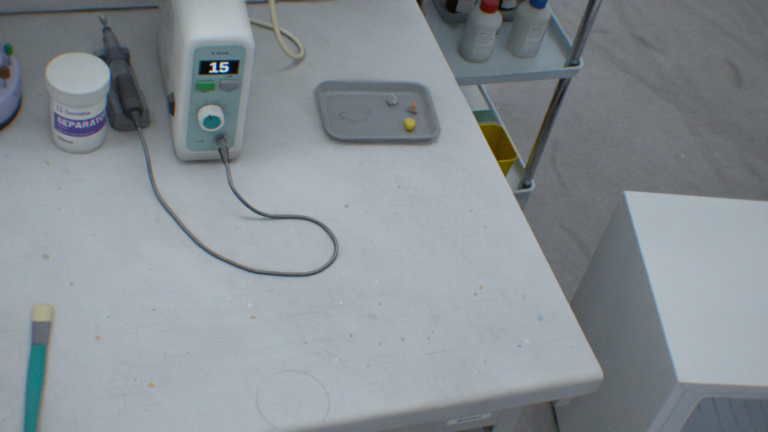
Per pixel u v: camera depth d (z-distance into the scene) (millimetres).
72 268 1270
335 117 1503
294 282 1312
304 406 1206
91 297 1249
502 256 1396
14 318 1213
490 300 1347
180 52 1300
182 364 1213
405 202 1427
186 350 1225
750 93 3107
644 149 2877
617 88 3018
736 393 1783
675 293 1867
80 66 1337
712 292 1883
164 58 1443
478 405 1265
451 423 1370
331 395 1221
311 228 1371
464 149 1509
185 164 1403
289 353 1247
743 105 3067
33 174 1349
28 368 1170
